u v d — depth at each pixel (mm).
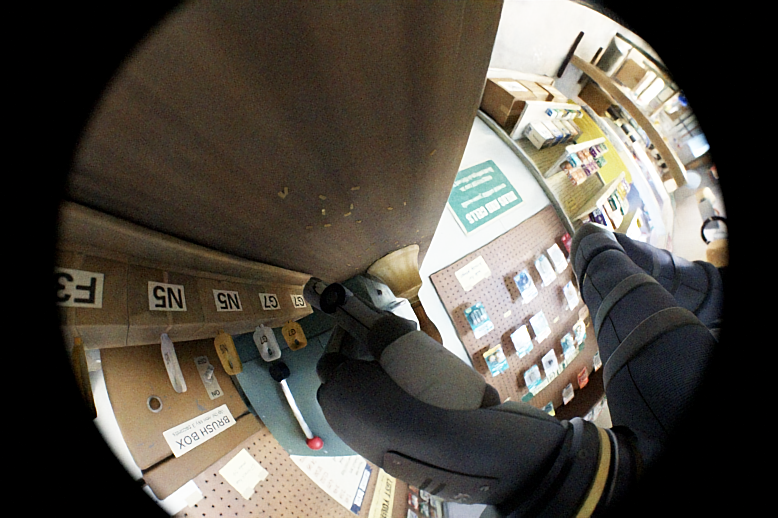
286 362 250
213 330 65
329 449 211
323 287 102
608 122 839
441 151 89
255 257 95
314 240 119
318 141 53
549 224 792
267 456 203
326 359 67
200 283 58
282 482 160
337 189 84
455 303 788
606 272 78
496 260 798
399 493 392
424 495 446
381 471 480
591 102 664
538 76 572
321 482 241
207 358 122
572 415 415
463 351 759
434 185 125
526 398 634
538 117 666
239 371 65
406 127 63
